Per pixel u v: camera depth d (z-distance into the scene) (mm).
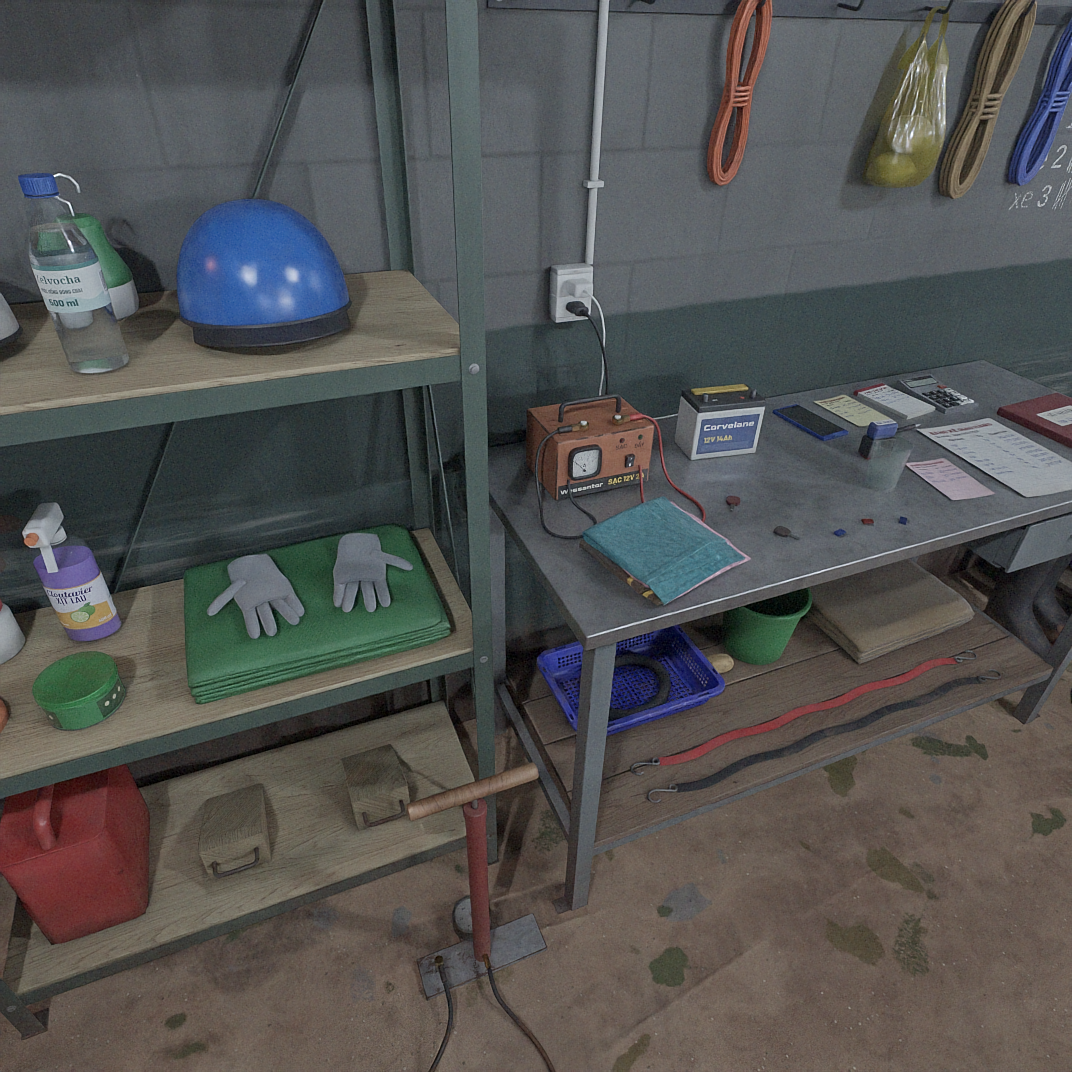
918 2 1374
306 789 1664
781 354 1725
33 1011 1409
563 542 1261
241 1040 1376
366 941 1528
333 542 1422
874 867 1685
